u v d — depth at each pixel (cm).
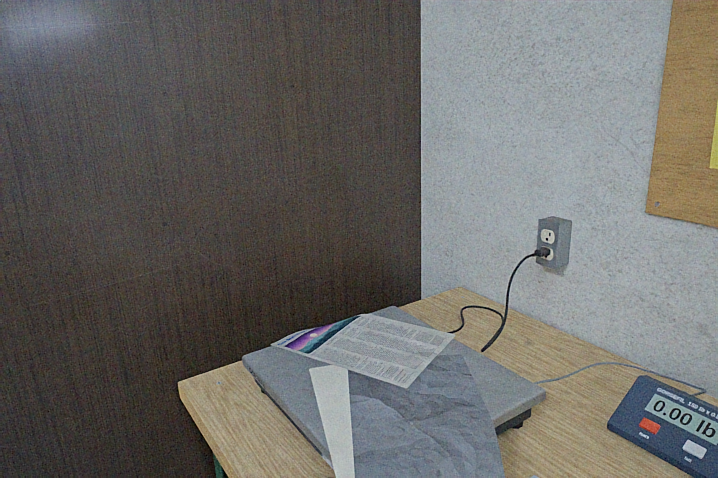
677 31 88.9
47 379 109.9
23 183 99.5
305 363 97.4
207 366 129.5
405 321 111.7
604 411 92.2
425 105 145.5
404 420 80.7
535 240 123.5
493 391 87.1
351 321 112.2
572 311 118.9
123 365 118.0
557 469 79.7
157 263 116.8
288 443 87.4
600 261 110.6
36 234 102.6
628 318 107.9
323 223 138.2
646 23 93.6
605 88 102.2
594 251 111.3
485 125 129.1
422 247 159.2
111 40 101.9
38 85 97.2
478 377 91.1
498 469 74.2
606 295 111.0
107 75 102.9
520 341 116.0
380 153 143.0
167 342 122.4
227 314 129.1
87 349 112.9
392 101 141.1
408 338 104.7
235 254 126.6
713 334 94.8
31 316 105.5
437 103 141.4
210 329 127.6
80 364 112.9
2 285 101.5
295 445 86.9
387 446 75.4
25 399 108.5
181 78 110.5
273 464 82.9
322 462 83.0
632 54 96.7
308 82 126.5
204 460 135.2
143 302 117.1
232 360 132.9
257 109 121.1
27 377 107.7
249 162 123.1
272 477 80.3
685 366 100.2
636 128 98.8
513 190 126.0
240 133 120.3
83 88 101.2
